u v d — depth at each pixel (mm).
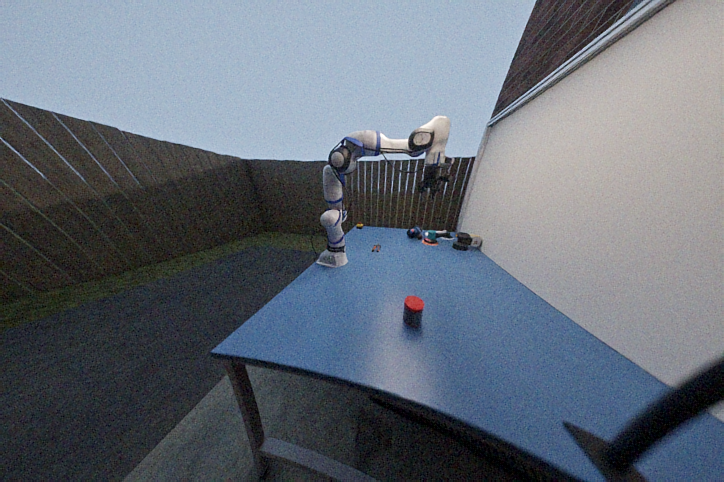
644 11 675
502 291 837
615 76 718
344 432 931
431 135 683
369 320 635
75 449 1025
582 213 695
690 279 506
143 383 1216
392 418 977
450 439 932
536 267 839
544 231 819
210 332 1499
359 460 863
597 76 770
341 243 1007
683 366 516
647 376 548
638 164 601
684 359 514
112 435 1038
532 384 478
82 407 1164
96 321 1718
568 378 506
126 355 1396
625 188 611
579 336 633
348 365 485
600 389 496
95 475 943
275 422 975
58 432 1092
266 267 2536
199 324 1584
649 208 566
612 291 607
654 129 596
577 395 475
